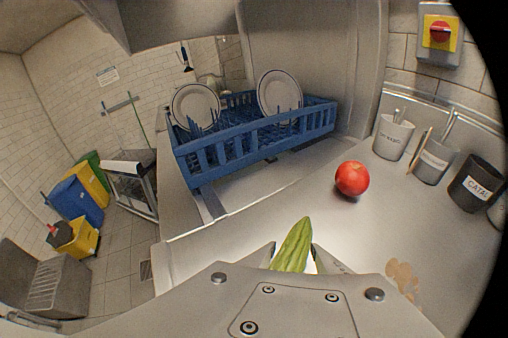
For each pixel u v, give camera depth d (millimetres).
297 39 356
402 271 88
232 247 189
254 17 444
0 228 413
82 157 1690
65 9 543
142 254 1103
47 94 1090
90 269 993
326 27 248
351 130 351
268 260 122
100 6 139
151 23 421
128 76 1548
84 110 1492
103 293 814
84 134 1653
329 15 217
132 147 2110
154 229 1310
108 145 1916
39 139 1062
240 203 254
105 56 1259
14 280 365
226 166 304
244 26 520
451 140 107
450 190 103
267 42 478
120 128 1877
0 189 487
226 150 384
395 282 85
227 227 217
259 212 226
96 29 997
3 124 538
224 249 189
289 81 401
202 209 260
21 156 773
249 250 181
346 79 287
